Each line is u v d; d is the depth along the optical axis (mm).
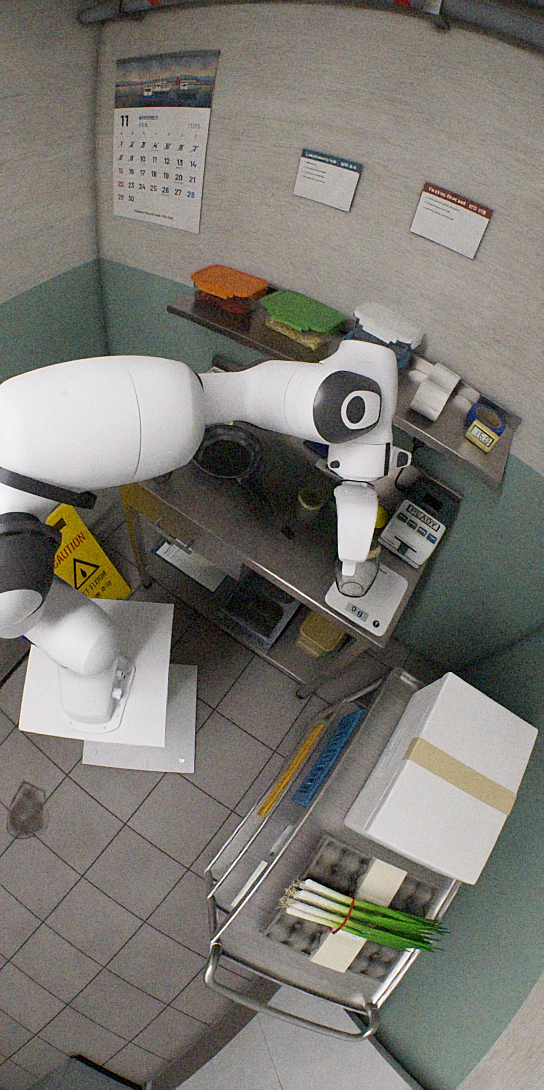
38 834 1252
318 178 713
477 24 246
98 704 781
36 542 288
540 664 1156
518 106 366
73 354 1464
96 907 1141
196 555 1754
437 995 492
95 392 271
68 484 292
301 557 1063
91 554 1552
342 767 814
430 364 922
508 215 565
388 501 1201
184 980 1023
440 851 590
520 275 645
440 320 836
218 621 1627
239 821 1419
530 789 813
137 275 1229
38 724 800
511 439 878
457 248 681
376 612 993
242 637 1608
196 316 940
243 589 1703
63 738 1474
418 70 403
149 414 297
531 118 372
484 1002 385
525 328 722
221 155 766
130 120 750
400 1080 284
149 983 992
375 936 549
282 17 385
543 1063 158
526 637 1360
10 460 253
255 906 639
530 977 361
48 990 873
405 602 1039
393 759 745
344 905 589
